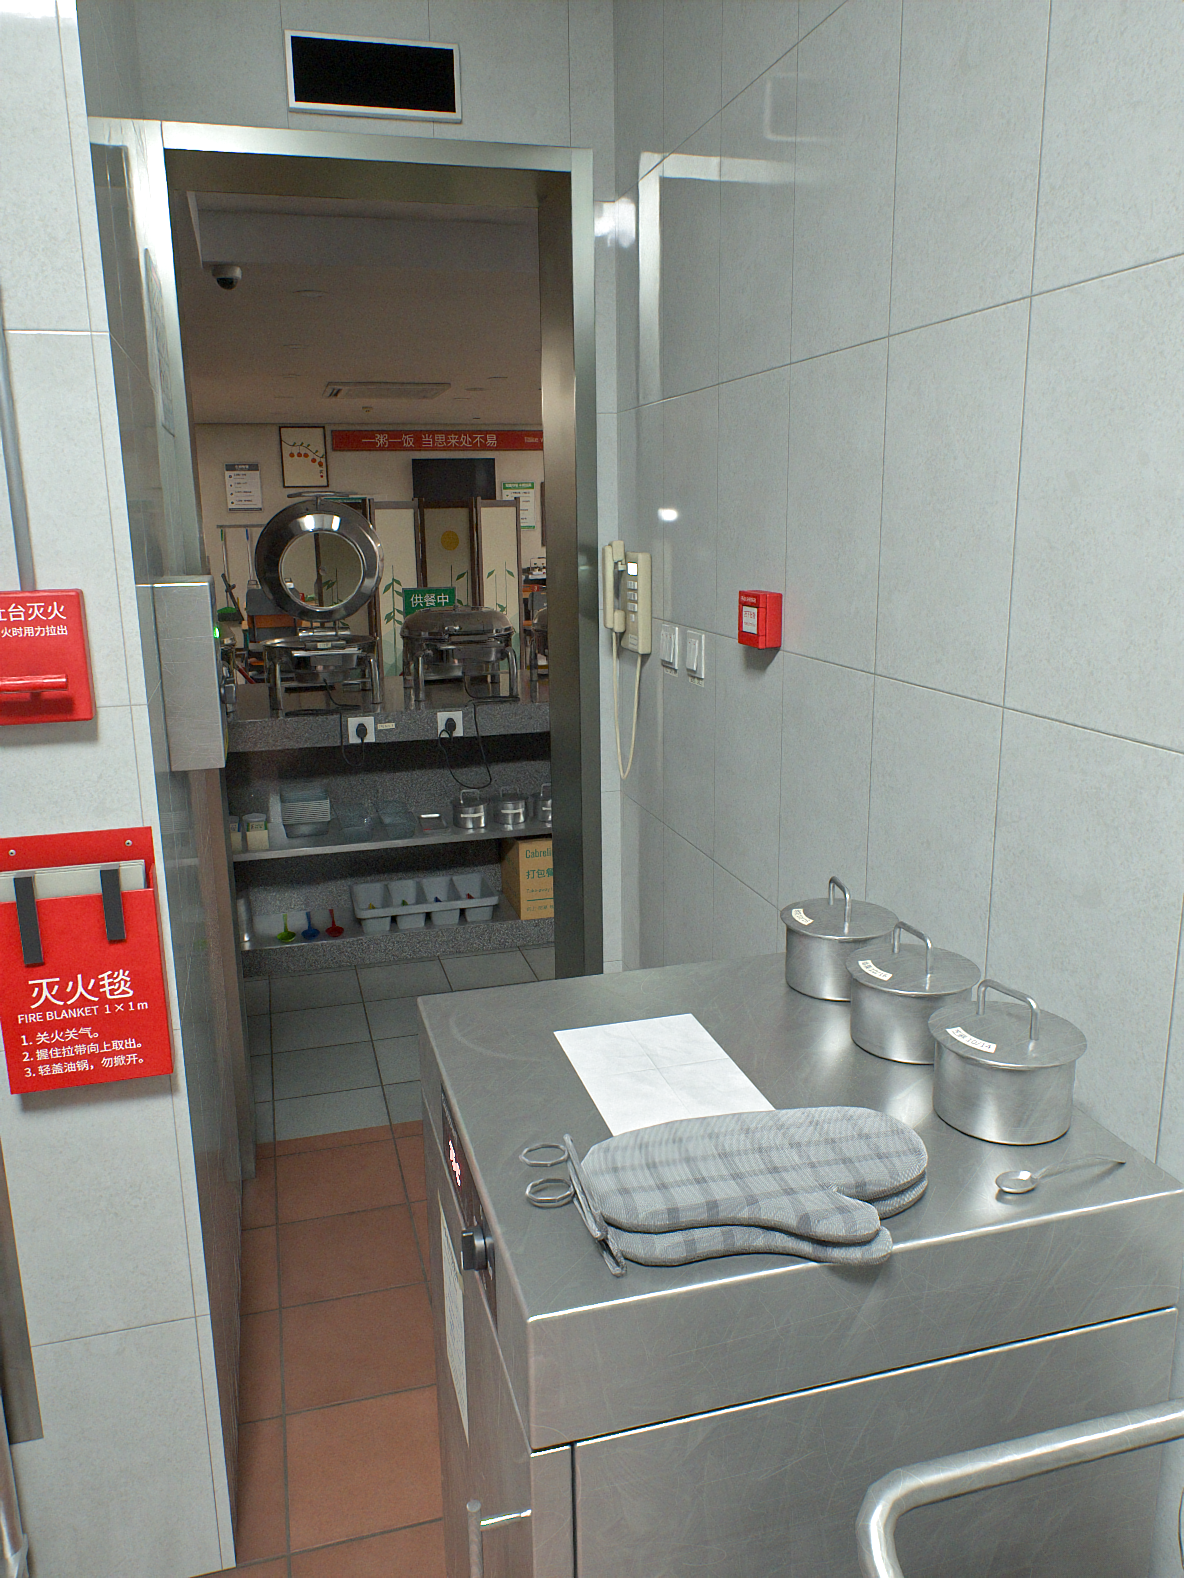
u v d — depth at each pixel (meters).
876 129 1.531
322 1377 2.192
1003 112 1.280
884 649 1.613
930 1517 1.014
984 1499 1.027
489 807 4.533
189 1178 1.644
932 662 1.499
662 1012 1.384
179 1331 1.691
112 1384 1.681
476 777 4.531
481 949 4.306
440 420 12.928
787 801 1.956
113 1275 1.646
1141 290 1.105
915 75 1.436
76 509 1.421
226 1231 2.170
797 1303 0.925
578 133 2.540
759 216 1.889
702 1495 0.942
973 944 1.458
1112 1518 1.075
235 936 2.787
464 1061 1.269
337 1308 2.382
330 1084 3.317
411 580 8.049
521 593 8.299
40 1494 1.689
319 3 2.357
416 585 8.085
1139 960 1.176
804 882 1.916
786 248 1.806
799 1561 0.985
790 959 1.436
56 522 1.418
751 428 1.982
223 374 8.376
